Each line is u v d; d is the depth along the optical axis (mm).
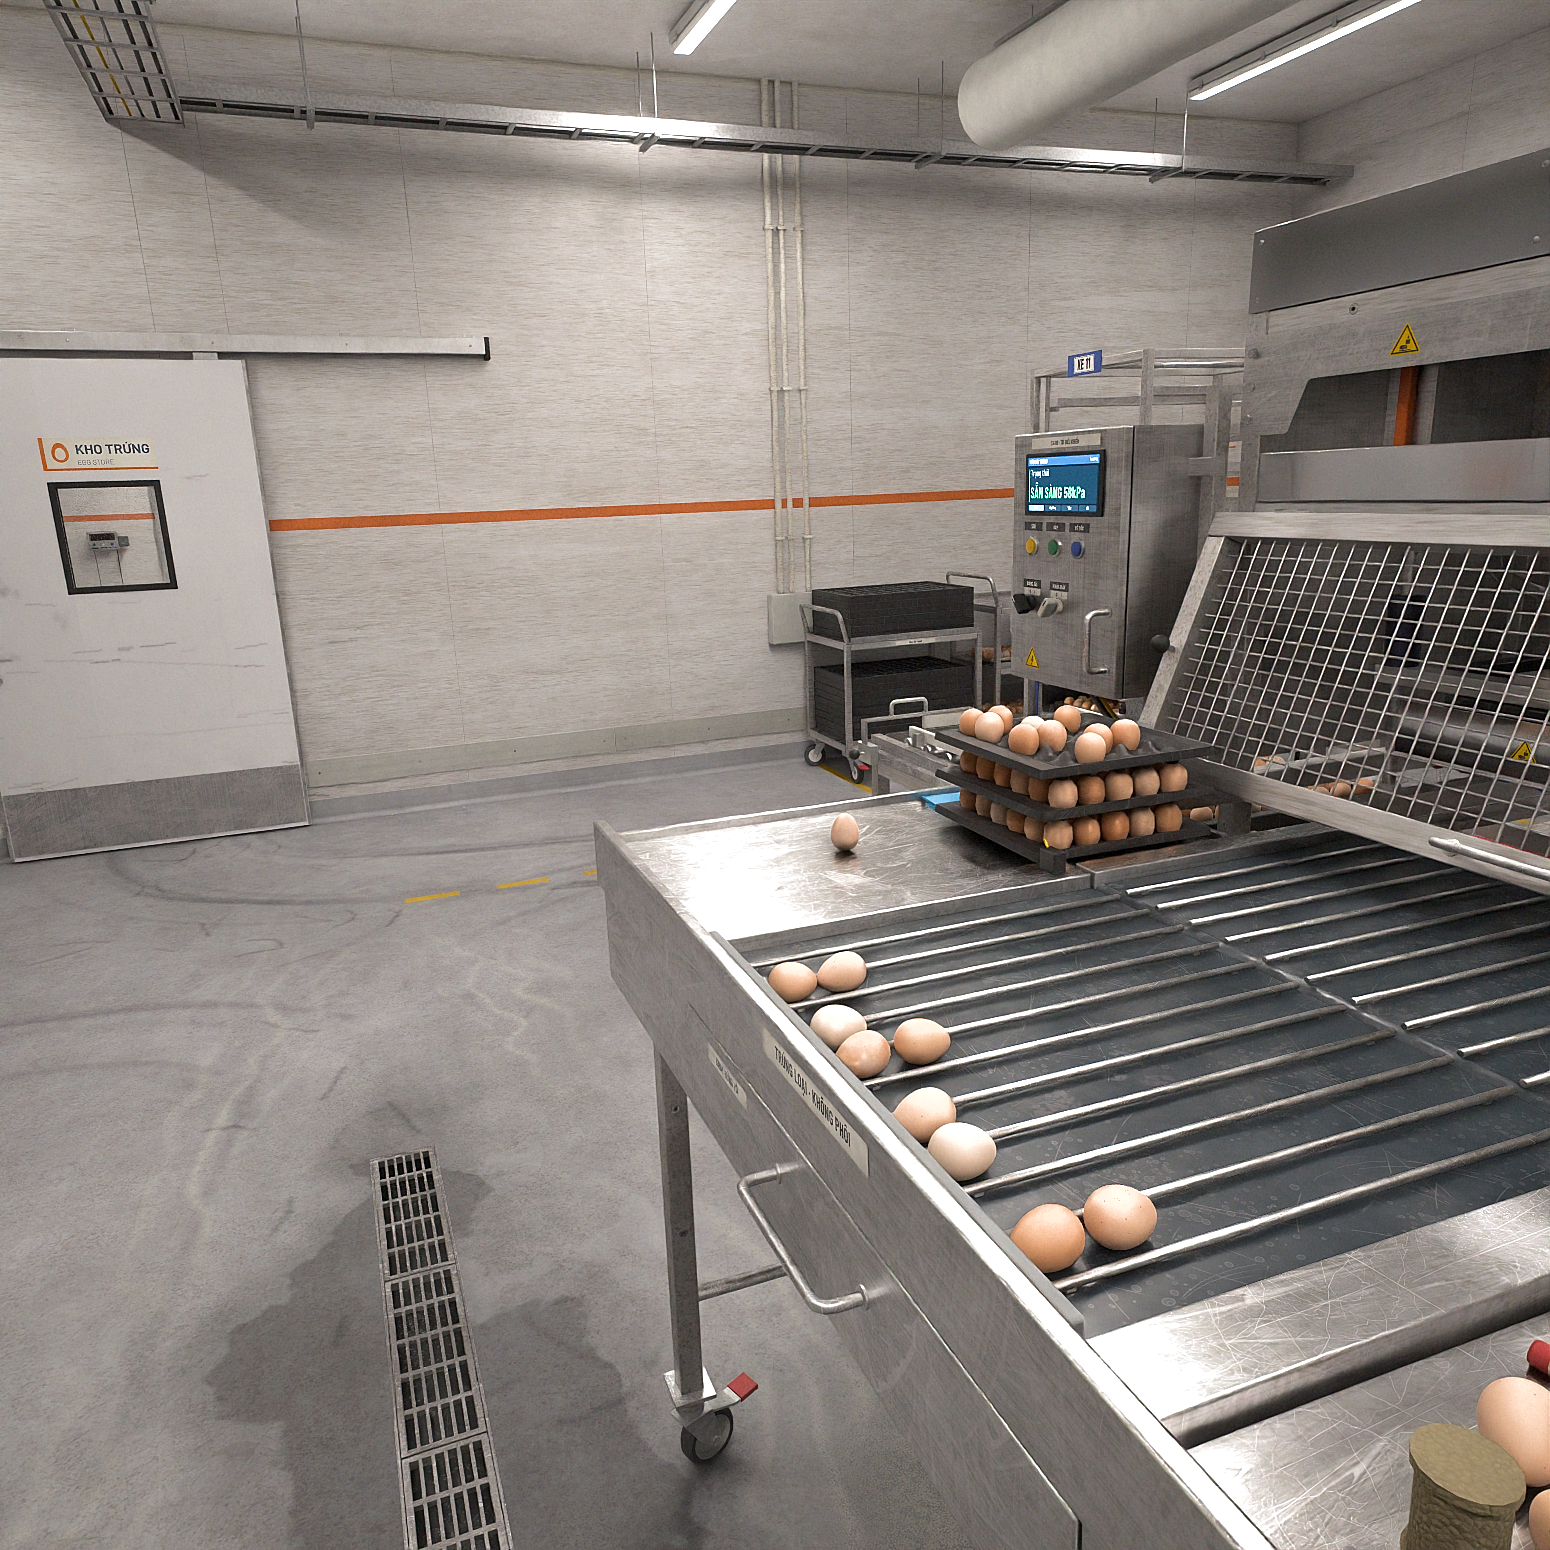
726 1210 2681
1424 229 1566
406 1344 2307
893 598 6203
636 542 6278
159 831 5680
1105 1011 1217
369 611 5865
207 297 5327
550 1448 2044
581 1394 2161
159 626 5488
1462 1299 761
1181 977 1267
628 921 1683
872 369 6550
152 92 4796
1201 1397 688
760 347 6292
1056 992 1265
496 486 5954
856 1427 2062
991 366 6810
